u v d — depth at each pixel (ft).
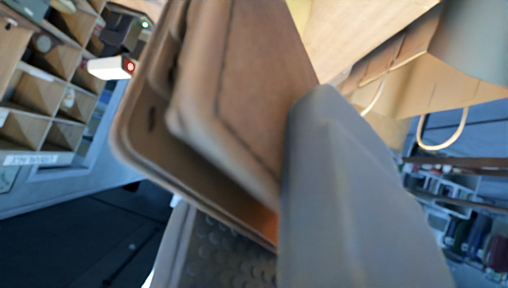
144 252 16.751
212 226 0.225
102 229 17.718
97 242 15.793
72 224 16.838
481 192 19.712
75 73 9.768
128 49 2.704
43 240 13.934
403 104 2.228
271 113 0.171
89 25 8.038
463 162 5.575
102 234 17.022
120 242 16.882
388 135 4.796
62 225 16.233
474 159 5.354
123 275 13.514
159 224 22.654
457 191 12.795
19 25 6.043
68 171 12.114
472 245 17.952
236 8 0.166
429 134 11.926
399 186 0.194
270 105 0.173
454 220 20.031
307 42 1.980
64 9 7.713
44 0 5.898
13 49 6.004
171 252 0.206
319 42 1.919
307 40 1.953
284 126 0.187
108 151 15.455
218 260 0.212
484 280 25.049
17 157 7.075
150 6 2.373
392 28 1.495
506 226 17.142
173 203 12.871
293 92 0.230
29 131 7.732
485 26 1.309
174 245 0.208
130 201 25.903
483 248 17.033
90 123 14.465
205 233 0.215
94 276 12.572
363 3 1.392
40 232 14.558
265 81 0.175
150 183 37.327
